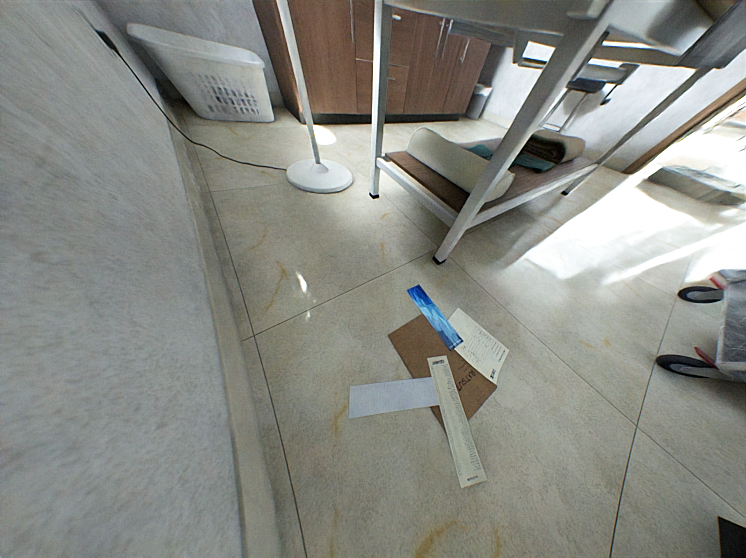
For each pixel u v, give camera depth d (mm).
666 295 792
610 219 1159
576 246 932
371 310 554
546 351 558
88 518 158
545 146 1006
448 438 396
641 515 384
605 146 1771
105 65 629
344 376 439
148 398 225
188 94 1063
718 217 1343
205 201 733
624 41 950
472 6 344
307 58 1134
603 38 665
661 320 703
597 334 624
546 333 597
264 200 793
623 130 1672
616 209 1258
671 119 1510
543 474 391
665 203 1410
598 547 350
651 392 533
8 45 341
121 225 318
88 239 259
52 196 252
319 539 305
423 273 677
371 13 1161
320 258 647
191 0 1082
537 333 592
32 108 305
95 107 445
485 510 349
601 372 545
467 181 643
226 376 347
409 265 691
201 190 767
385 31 513
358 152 1249
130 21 1047
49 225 231
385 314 553
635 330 657
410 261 704
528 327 600
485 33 748
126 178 397
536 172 891
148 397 225
